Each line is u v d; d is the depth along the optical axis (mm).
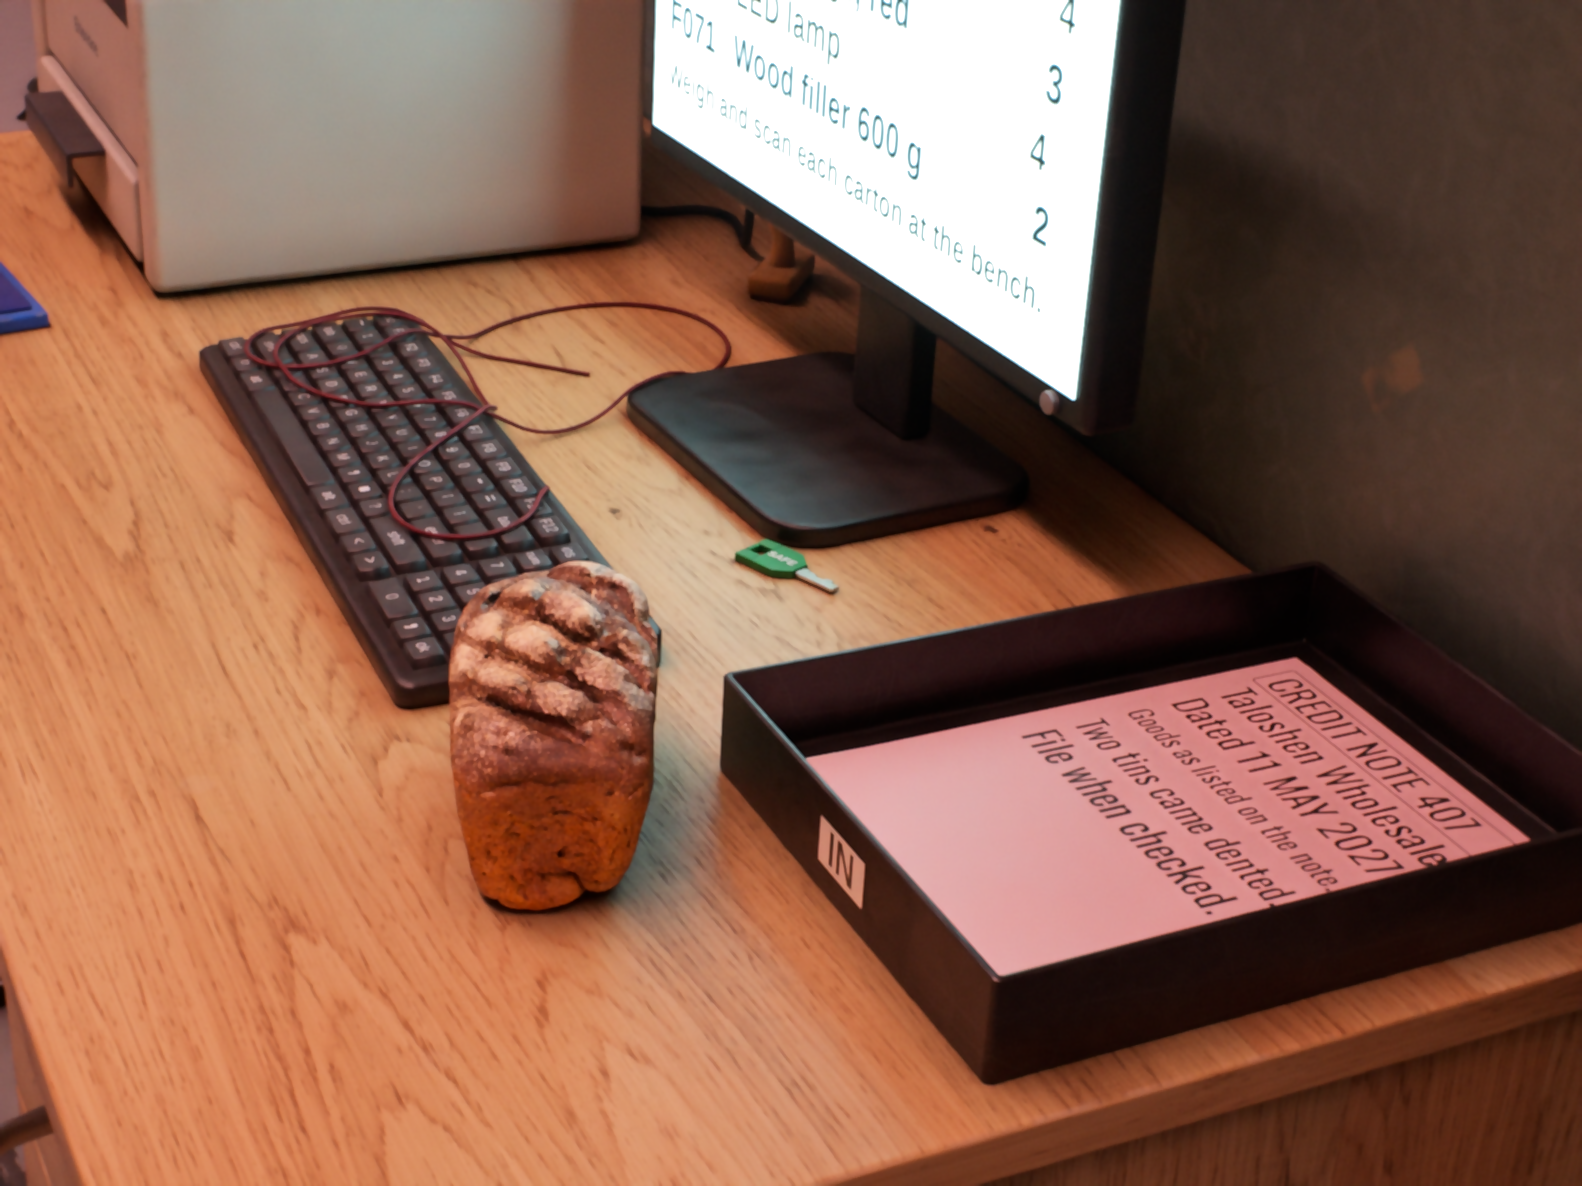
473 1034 992
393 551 1306
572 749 1022
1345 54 1245
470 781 1023
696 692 1235
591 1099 961
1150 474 1464
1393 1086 1065
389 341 1533
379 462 1396
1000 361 1306
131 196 1643
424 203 1693
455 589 1272
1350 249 1266
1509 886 1064
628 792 1030
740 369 1558
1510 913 1073
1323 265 1288
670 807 1143
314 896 1069
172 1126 935
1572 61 1107
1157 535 1415
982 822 1124
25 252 1711
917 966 1015
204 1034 984
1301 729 1211
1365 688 1259
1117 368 1241
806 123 1437
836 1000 1023
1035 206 1250
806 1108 963
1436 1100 1083
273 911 1058
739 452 1451
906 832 1114
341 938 1043
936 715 1214
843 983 1033
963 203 1307
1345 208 1264
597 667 1046
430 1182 916
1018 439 1521
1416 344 1232
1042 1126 965
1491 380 1187
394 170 1673
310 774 1153
